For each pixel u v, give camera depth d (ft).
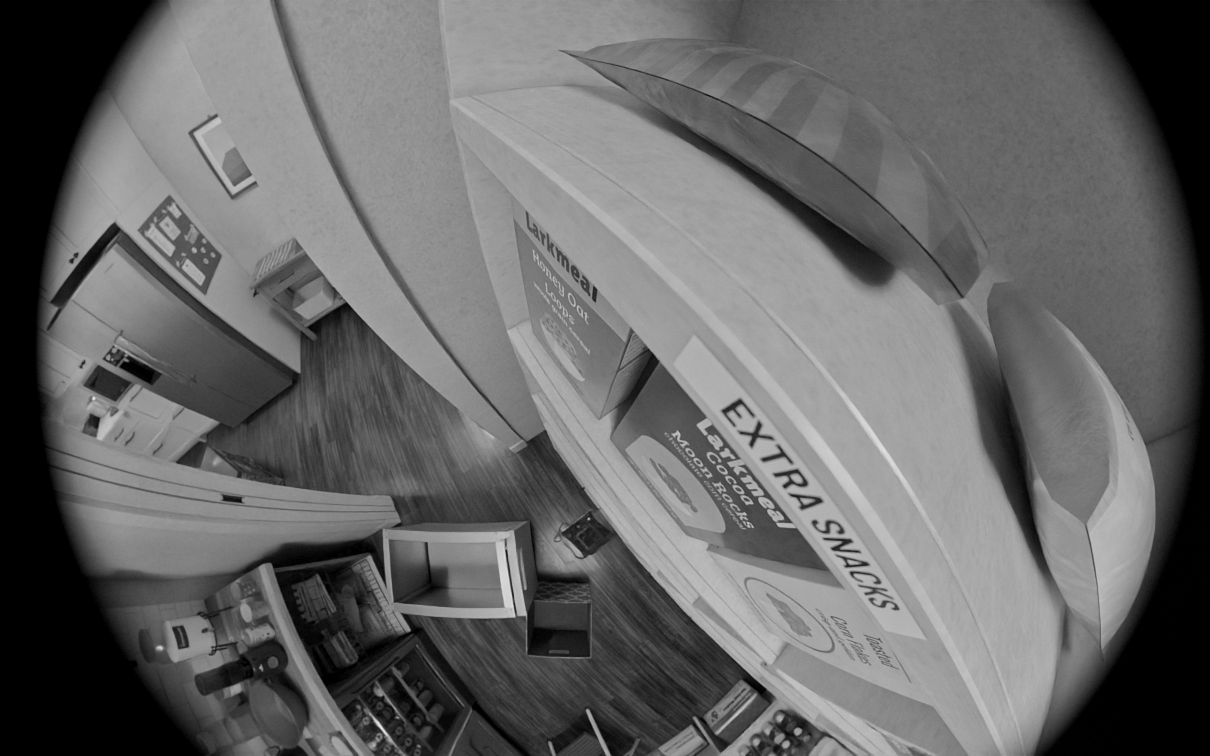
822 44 0.486
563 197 0.280
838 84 0.215
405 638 2.522
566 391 1.371
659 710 2.835
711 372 0.224
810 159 0.229
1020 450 0.173
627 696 3.001
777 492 0.220
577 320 0.853
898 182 0.168
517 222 0.843
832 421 0.171
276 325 4.264
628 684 3.166
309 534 2.084
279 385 4.077
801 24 0.480
